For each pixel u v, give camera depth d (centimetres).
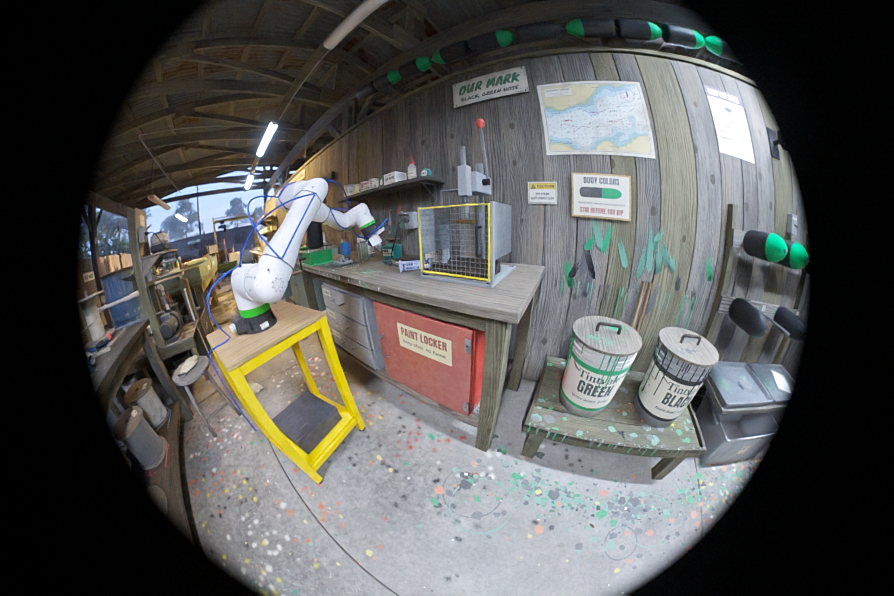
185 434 41.5
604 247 85.6
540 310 114.0
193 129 128.7
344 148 178.7
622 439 48.3
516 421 99.1
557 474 61.4
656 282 71.7
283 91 124.8
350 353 136.7
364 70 196.7
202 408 68.6
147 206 149.5
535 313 116.2
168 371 79.1
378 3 50.7
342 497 53.5
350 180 183.3
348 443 84.7
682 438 32.4
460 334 74.6
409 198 147.4
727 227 37.9
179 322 88.3
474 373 80.1
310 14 72.8
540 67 71.8
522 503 51.6
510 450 81.0
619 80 51.4
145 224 50.4
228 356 40.2
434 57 91.5
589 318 79.6
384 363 122.6
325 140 289.9
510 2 87.5
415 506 54.4
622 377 57.0
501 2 90.2
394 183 126.1
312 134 218.8
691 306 59.4
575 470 60.3
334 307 128.4
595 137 72.1
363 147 162.5
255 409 41.3
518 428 94.0
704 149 36.2
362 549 30.9
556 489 53.9
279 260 51.9
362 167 169.0
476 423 81.3
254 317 55.3
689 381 35.6
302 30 90.9
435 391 92.8
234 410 77.0
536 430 65.6
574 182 85.4
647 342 78.4
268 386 114.5
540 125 85.8
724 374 35.6
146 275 51.1
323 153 204.8
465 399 82.6
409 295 76.0
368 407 112.9
